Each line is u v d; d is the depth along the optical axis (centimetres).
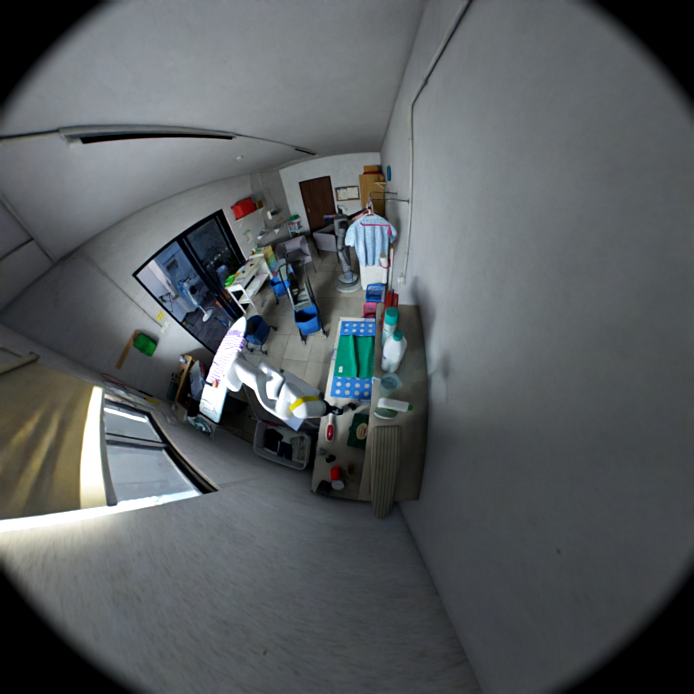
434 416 51.5
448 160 20.7
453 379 42.0
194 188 82.8
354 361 112.6
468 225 26.5
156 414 56.6
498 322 22.2
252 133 41.9
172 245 216.0
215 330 273.2
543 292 9.9
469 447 24.0
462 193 23.1
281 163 184.8
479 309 29.4
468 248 30.0
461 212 27.5
